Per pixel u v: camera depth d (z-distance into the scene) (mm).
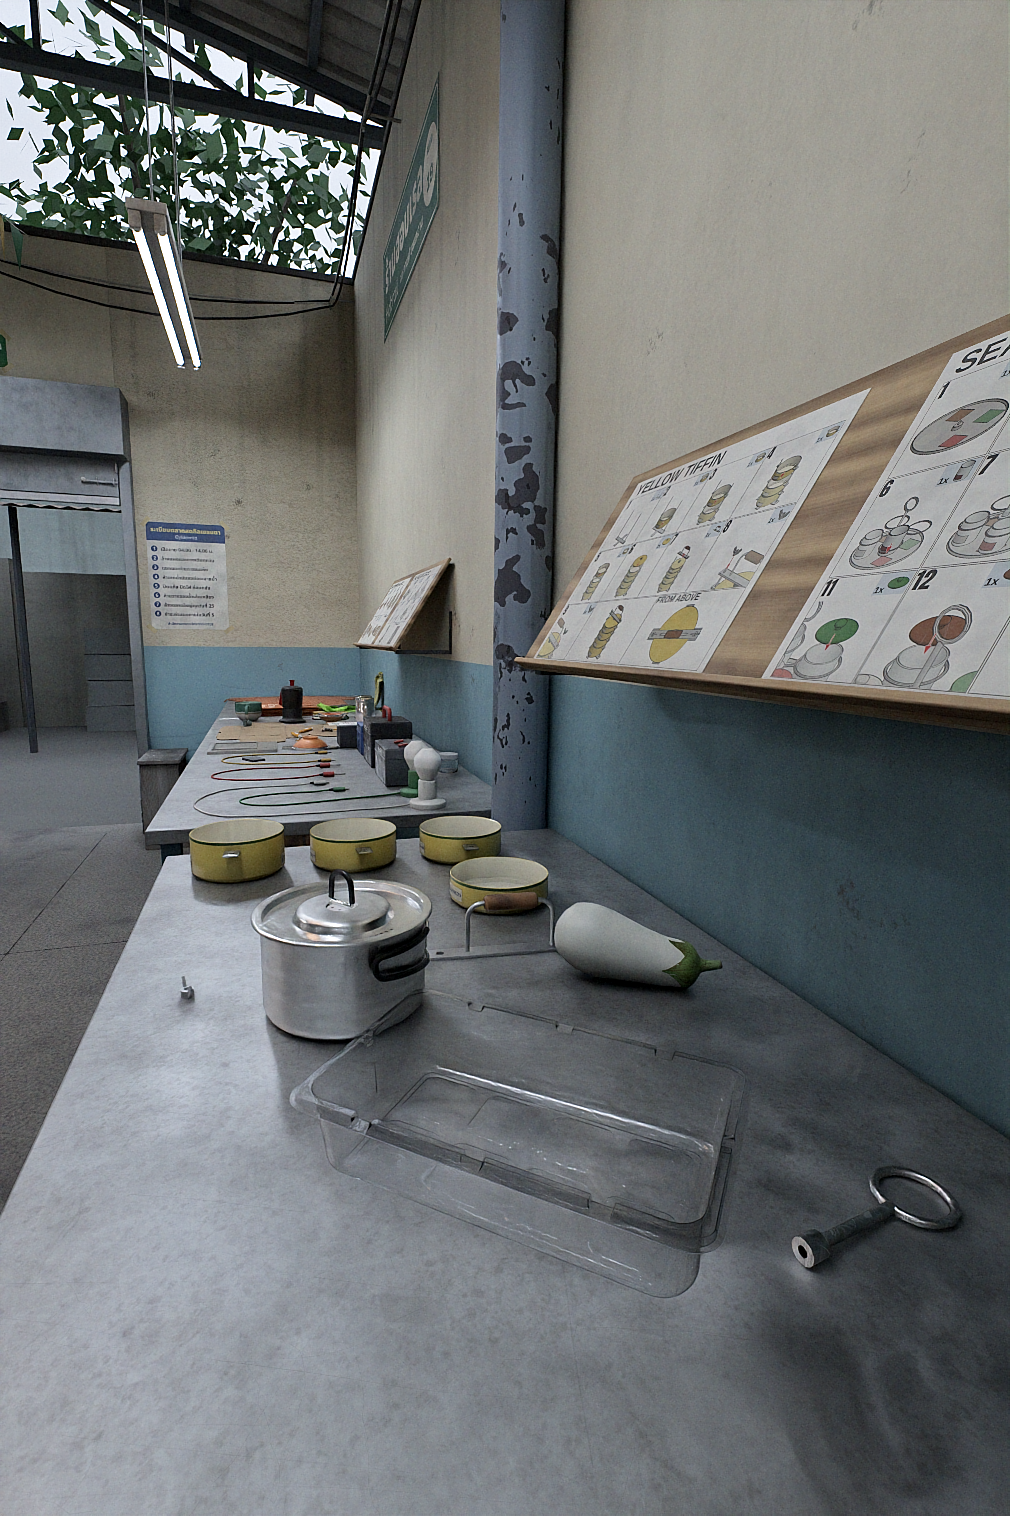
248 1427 336
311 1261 425
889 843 660
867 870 685
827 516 583
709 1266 425
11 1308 394
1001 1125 566
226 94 3861
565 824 1398
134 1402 346
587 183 1206
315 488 4282
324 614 4408
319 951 632
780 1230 452
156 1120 547
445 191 2098
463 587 2063
